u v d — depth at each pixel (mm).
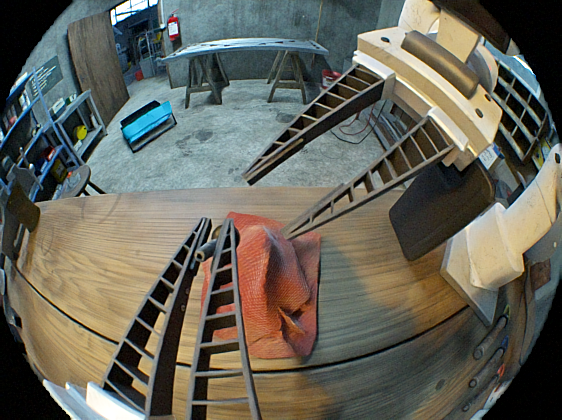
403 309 170
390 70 75
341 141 1743
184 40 1744
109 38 1125
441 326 152
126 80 3305
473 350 112
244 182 1403
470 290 157
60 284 138
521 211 88
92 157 1566
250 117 1876
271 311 144
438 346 136
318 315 171
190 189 243
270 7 1480
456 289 172
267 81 2393
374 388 121
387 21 1291
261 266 147
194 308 167
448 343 134
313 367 149
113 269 174
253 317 148
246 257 158
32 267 124
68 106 969
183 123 1818
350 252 208
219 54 2074
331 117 84
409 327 157
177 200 233
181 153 1555
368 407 107
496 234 131
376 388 121
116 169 1449
